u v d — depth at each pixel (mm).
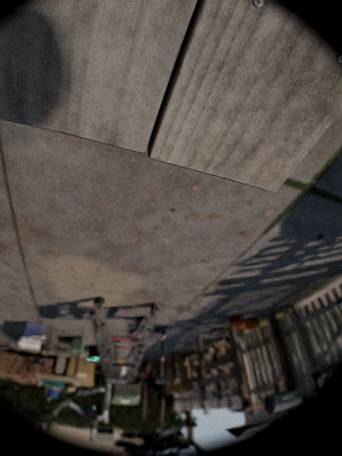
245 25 121
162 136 178
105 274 1934
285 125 170
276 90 150
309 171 1157
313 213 1405
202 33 126
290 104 157
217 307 2555
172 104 159
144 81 147
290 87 148
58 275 1946
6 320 2982
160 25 123
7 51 128
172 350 4245
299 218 1439
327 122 166
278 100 155
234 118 167
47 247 1634
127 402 4401
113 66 140
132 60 138
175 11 117
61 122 167
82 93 152
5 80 141
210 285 2122
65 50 131
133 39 128
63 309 2559
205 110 163
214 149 187
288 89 149
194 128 173
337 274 2095
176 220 1433
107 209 1352
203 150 187
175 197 1288
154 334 3097
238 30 124
